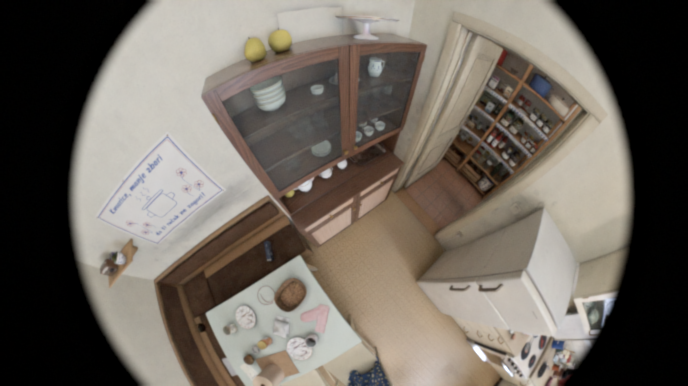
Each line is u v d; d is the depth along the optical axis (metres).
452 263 1.300
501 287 0.545
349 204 1.386
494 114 1.551
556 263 0.418
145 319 0.447
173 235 0.772
